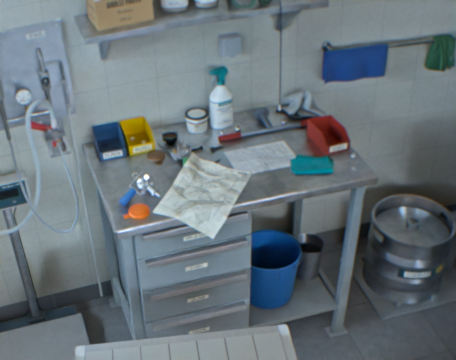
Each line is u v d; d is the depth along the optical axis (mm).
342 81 2710
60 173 2850
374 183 2432
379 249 3054
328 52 2601
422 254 2924
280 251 3016
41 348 3104
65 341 3117
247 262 2617
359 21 2602
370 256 3159
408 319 3105
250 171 2499
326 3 2276
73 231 3085
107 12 2193
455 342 2982
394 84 2862
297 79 2756
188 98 2722
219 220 2383
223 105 2643
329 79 2700
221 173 2507
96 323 3302
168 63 2589
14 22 2333
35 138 2703
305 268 3027
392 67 2795
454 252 3204
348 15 2574
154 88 2657
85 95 2614
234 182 2461
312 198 3252
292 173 2468
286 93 2796
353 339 3061
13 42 2377
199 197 2420
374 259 3124
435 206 3088
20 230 3014
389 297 3171
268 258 3068
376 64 2679
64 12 2347
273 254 3046
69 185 2903
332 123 2598
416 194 3376
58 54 2452
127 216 2385
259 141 2634
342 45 2673
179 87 2677
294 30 2585
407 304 3156
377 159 3158
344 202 3314
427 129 3083
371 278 3205
